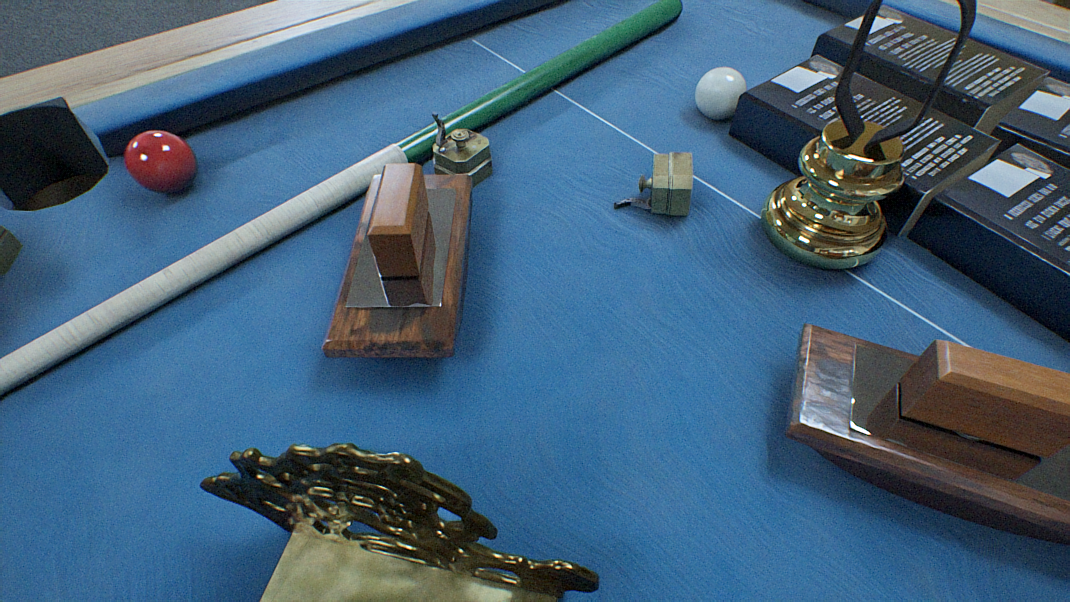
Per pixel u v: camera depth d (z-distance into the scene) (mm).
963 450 289
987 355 276
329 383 357
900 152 362
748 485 314
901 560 288
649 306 398
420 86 594
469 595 275
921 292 406
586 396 351
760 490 312
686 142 527
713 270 421
